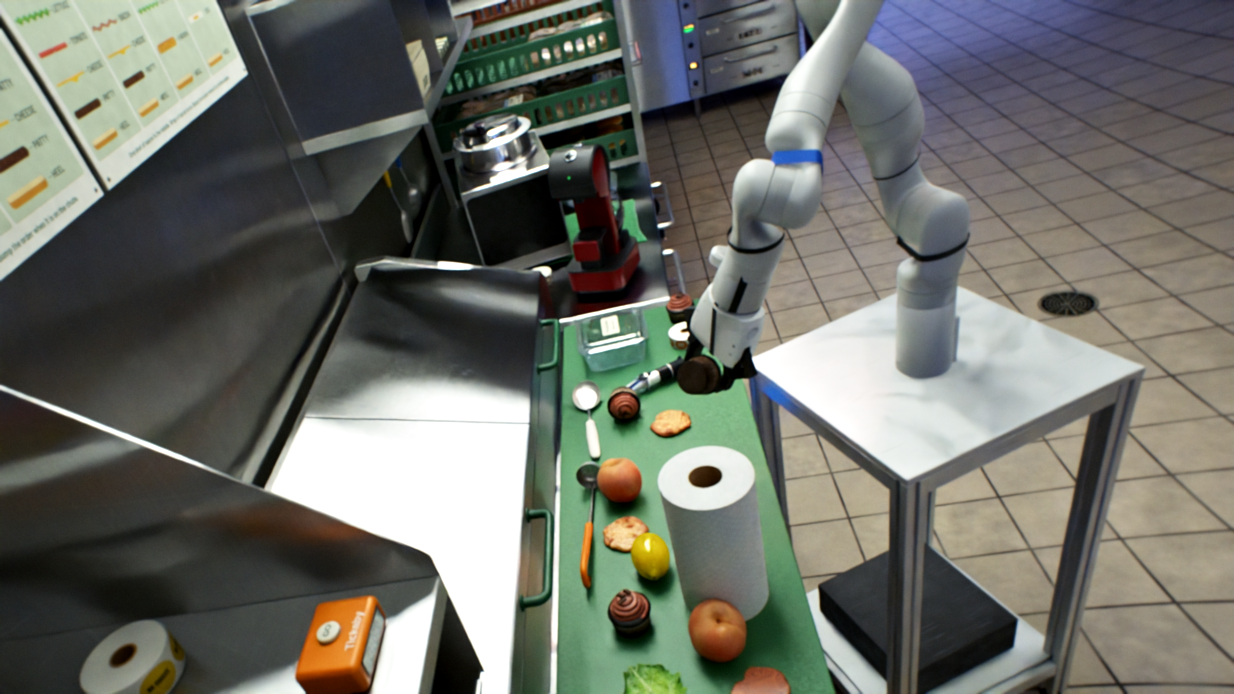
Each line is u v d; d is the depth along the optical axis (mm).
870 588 1908
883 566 1947
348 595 677
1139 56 4273
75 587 703
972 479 2403
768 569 1200
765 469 1365
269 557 664
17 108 943
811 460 2642
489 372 1481
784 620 1125
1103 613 1978
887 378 1456
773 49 5001
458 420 1366
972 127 4214
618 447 1515
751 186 970
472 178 2131
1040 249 3214
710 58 5103
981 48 5014
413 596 655
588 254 1924
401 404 1404
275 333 1463
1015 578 2111
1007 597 2075
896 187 1272
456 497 1212
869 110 1139
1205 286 2798
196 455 1169
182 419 1151
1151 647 1893
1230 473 2207
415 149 2599
